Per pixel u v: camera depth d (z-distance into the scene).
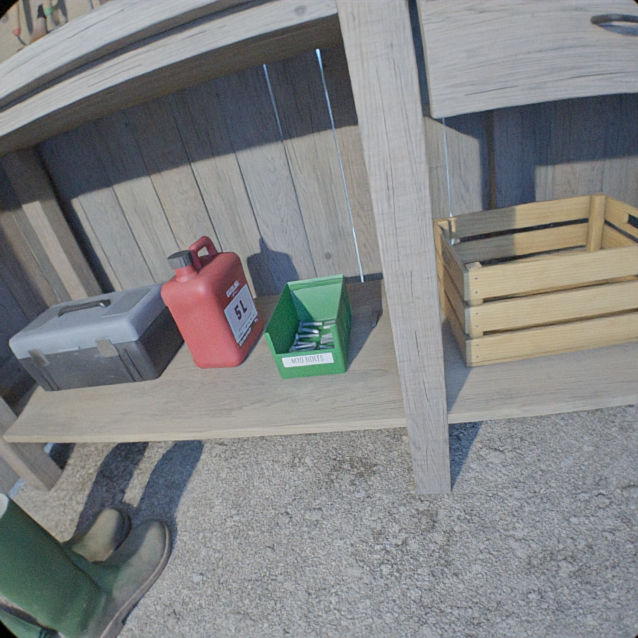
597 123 0.909
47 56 0.366
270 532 0.753
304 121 1.002
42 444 1.095
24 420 0.892
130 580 0.654
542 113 0.919
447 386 0.693
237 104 0.994
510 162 0.933
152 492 0.901
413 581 0.615
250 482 0.873
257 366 0.881
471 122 0.955
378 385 0.736
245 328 0.924
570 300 0.626
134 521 0.835
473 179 1.032
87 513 0.877
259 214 1.155
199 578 0.692
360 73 0.385
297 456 0.911
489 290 0.626
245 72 0.949
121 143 1.079
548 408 0.605
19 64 0.371
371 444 0.894
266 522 0.775
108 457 1.040
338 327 0.751
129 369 0.909
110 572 0.627
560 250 1.106
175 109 1.015
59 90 0.423
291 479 0.857
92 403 0.895
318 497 0.802
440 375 0.586
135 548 0.710
